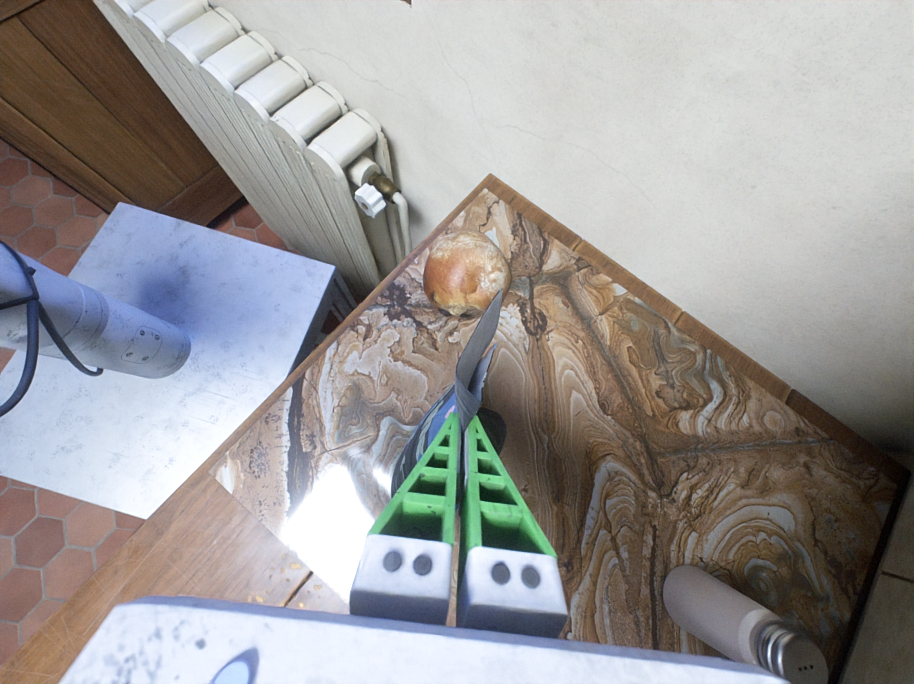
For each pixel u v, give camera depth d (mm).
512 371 377
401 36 413
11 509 1073
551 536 335
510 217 430
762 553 345
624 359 390
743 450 372
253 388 528
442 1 349
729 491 359
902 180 237
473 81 396
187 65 560
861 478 373
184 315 551
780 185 284
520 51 336
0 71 695
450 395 217
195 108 715
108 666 52
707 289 407
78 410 502
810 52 220
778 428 381
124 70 837
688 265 398
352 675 54
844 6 199
